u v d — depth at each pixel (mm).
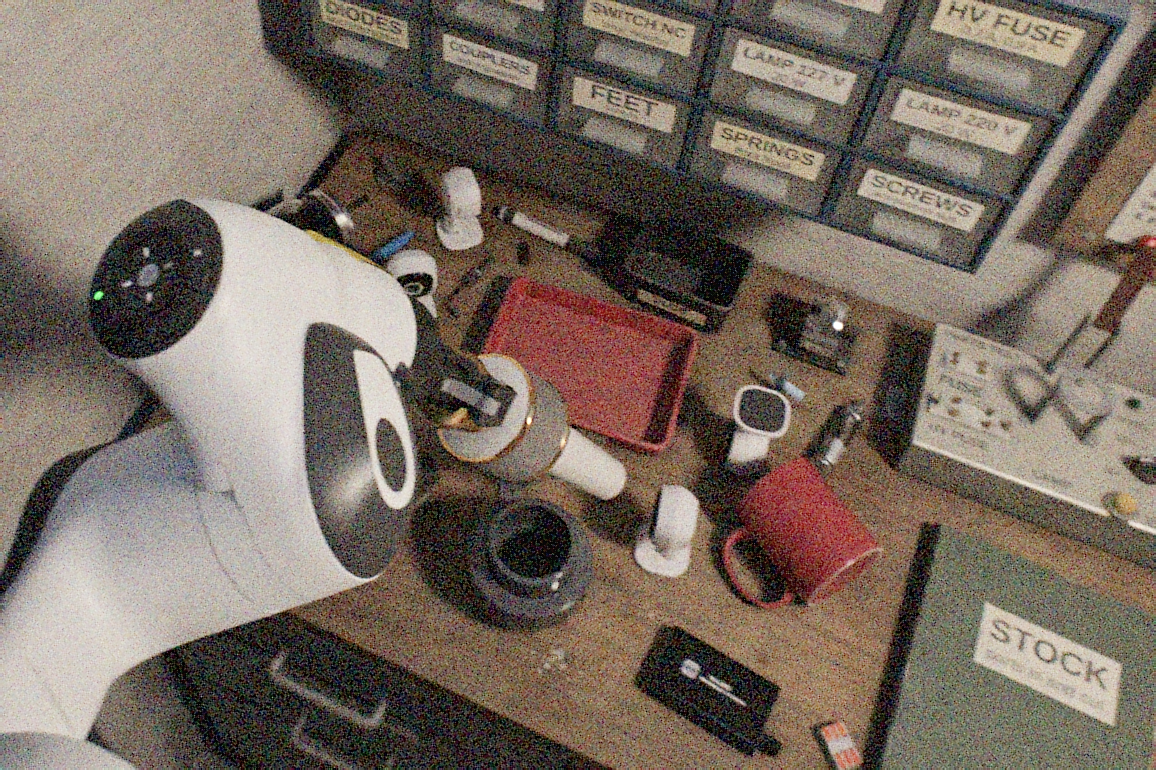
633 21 854
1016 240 1051
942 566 970
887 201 871
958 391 1044
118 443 505
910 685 903
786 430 1076
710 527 1008
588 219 1246
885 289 1168
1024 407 1032
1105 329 995
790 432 1074
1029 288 1085
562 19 881
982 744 875
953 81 774
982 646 925
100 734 1296
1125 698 900
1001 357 1070
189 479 458
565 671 922
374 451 462
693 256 1187
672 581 975
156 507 459
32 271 868
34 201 841
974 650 923
